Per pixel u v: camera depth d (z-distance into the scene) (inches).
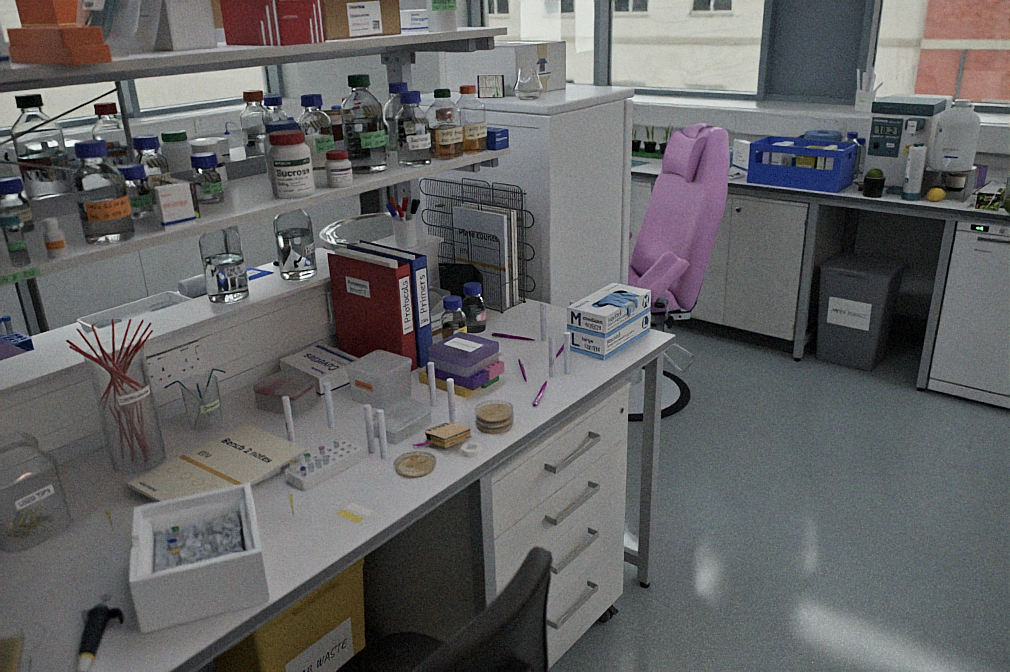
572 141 103.18
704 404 152.38
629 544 114.75
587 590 92.62
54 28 51.40
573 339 89.11
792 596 103.98
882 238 176.46
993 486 124.92
